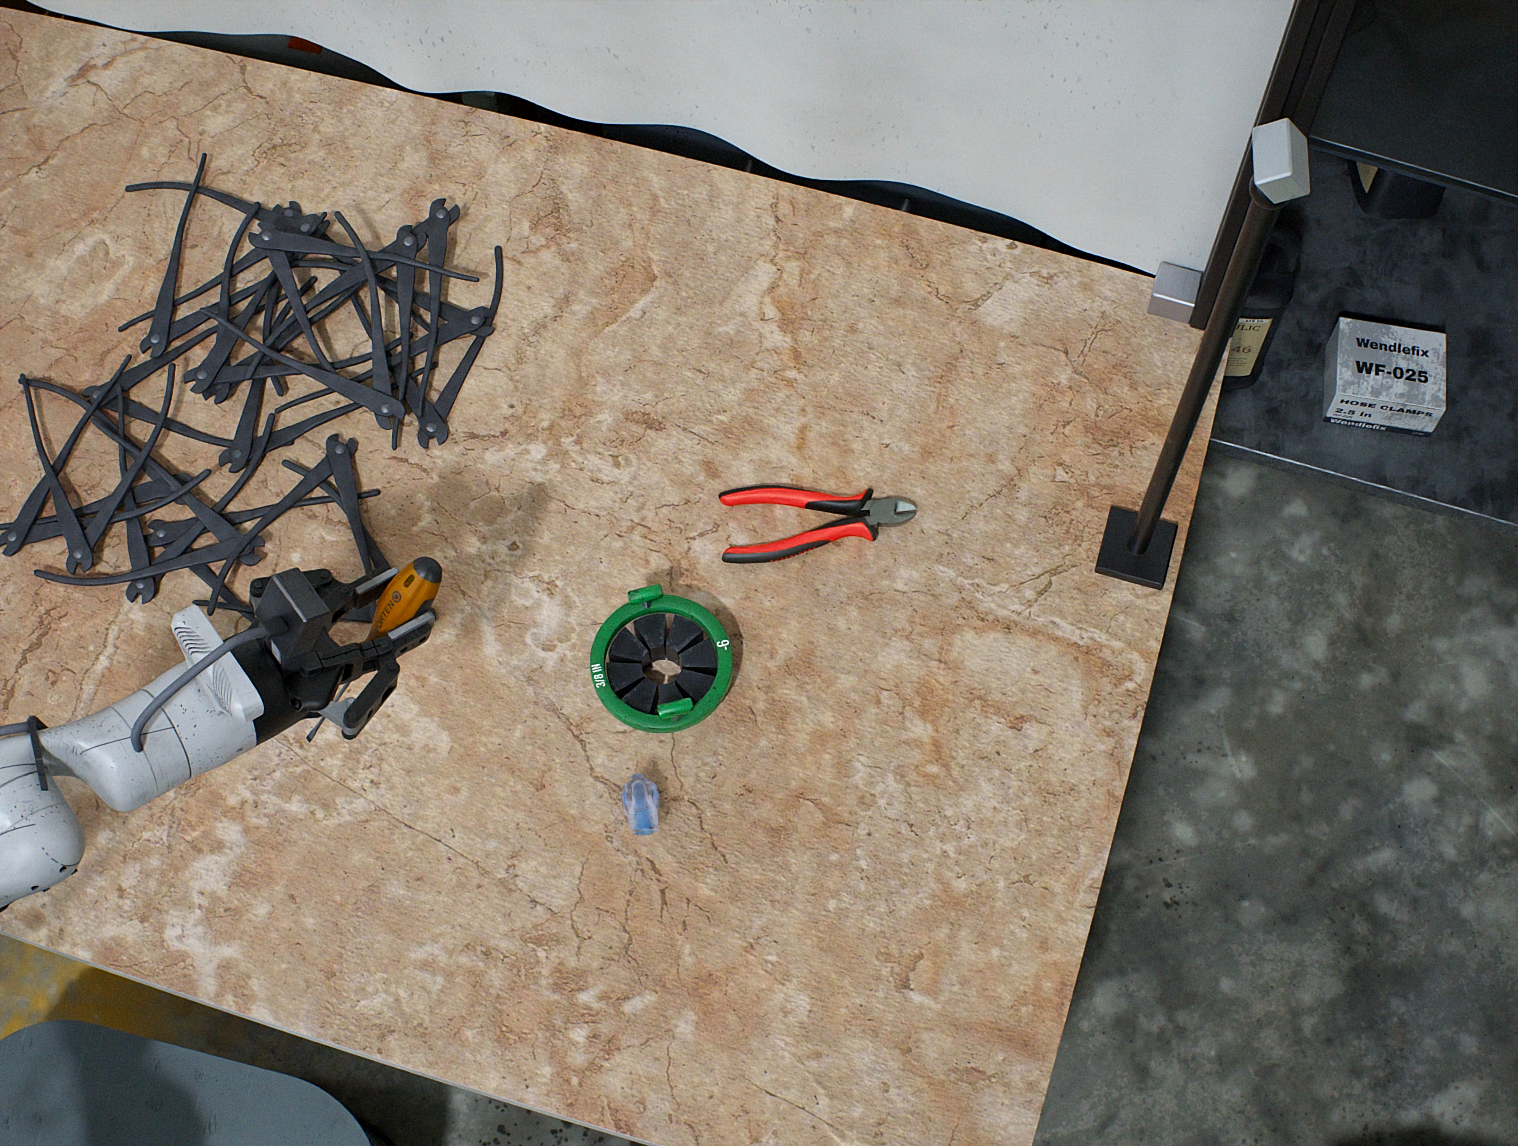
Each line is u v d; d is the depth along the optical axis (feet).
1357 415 8.458
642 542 6.400
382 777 6.151
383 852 6.074
